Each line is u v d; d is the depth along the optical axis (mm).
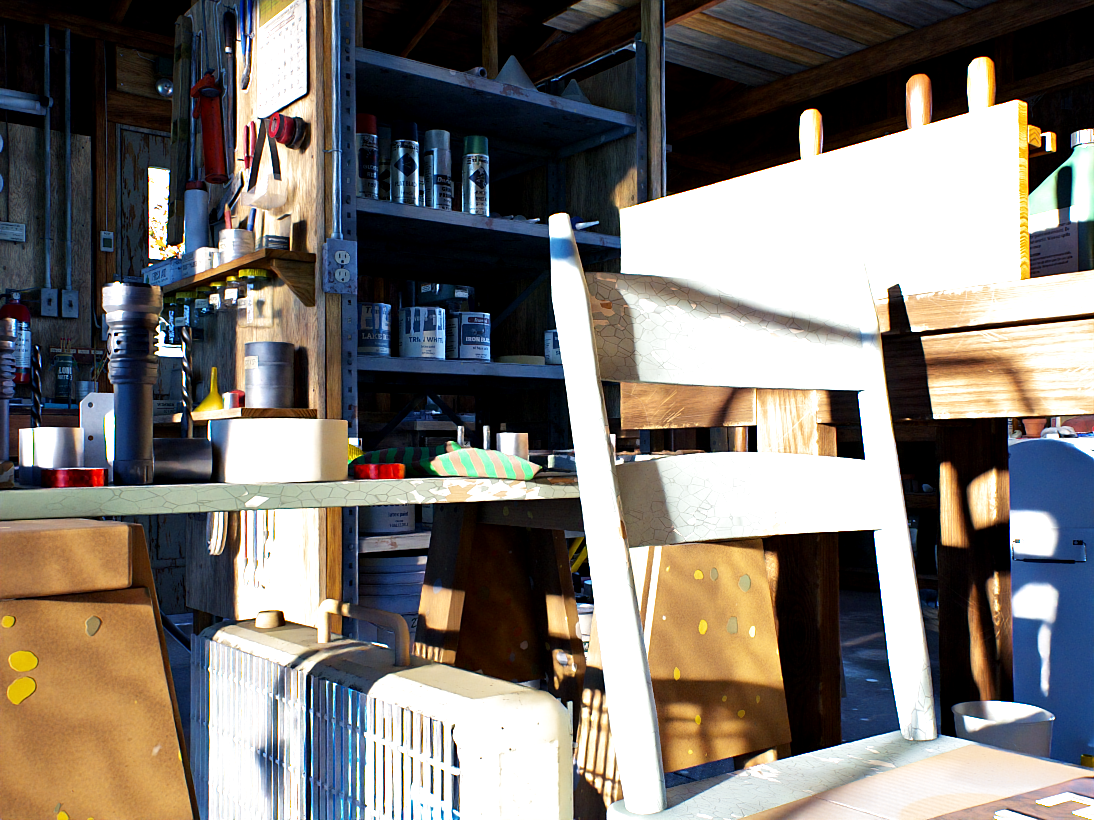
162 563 4507
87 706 660
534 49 5237
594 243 2793
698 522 883
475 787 716
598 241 2802
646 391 1454
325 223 2317
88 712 660
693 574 976
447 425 4609
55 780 648
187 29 2892
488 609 1302
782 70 5431
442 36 5121
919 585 5097
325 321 2313
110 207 4401
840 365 1009
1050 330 1018
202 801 1075
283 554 2425
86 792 659
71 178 4296
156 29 4623
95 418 837
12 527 633
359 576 2478
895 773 849
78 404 4121
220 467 829
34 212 4210
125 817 673
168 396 4539
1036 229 1381
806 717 1239
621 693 779
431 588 1231
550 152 3180
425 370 2473
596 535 798
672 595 960
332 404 2315
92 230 4377
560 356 2786
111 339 768
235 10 2665
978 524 1474
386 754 783
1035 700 2270
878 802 779
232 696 1014
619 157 3068
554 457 1175
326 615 978
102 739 665
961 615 1493
